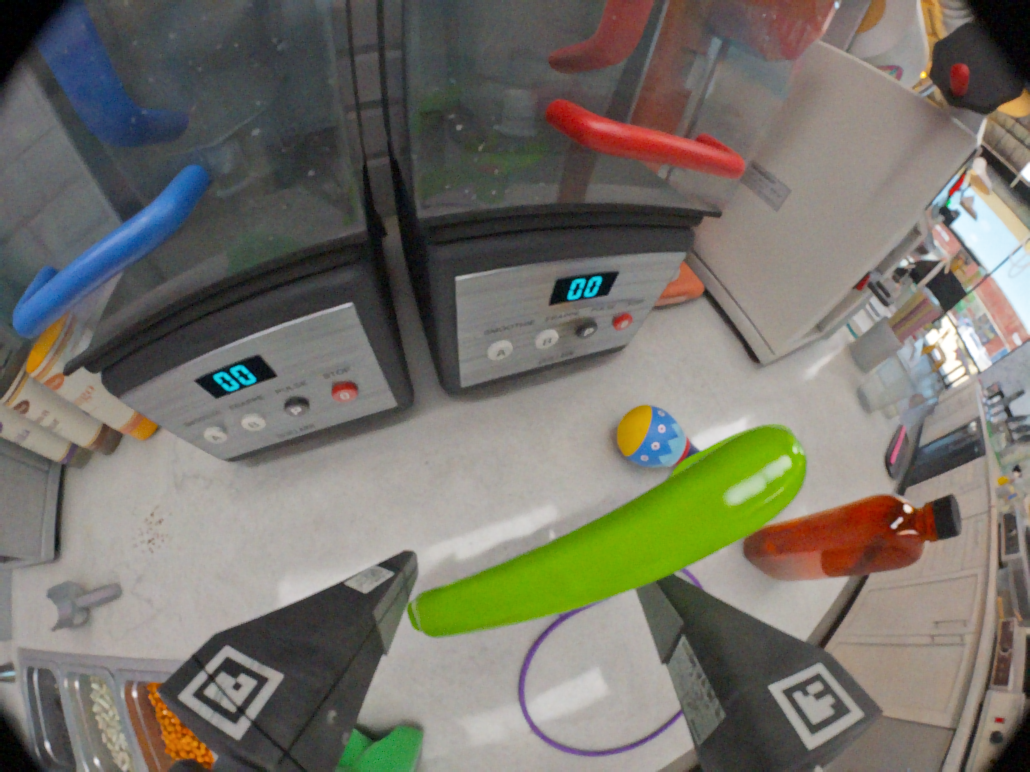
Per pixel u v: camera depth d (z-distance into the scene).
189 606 0.164
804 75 0.137
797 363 0.405
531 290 0.187
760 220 0.292
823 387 0.393
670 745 0.162
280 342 0.140
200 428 0.159
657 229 0.184
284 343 0.142
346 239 0.111
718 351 0.382
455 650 0.201
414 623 0.109
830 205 0.198
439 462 0.272
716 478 0.051
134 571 0.155
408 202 0.174
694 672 0.054
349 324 0.153
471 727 0.169
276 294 0.123
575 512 0.266
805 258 0.255
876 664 0.466
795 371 0.395
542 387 0.320
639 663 0.206
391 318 0.196
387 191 0.400
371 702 0.168
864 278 0.197
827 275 0.235
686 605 0.074
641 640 0.216
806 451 0.327
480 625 0.078
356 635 0.060
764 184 0.263
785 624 0.220
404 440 0.277
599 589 0.061
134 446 0.215
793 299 0.290
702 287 0.386
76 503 0.152
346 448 0.266
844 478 0.315
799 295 0.280
